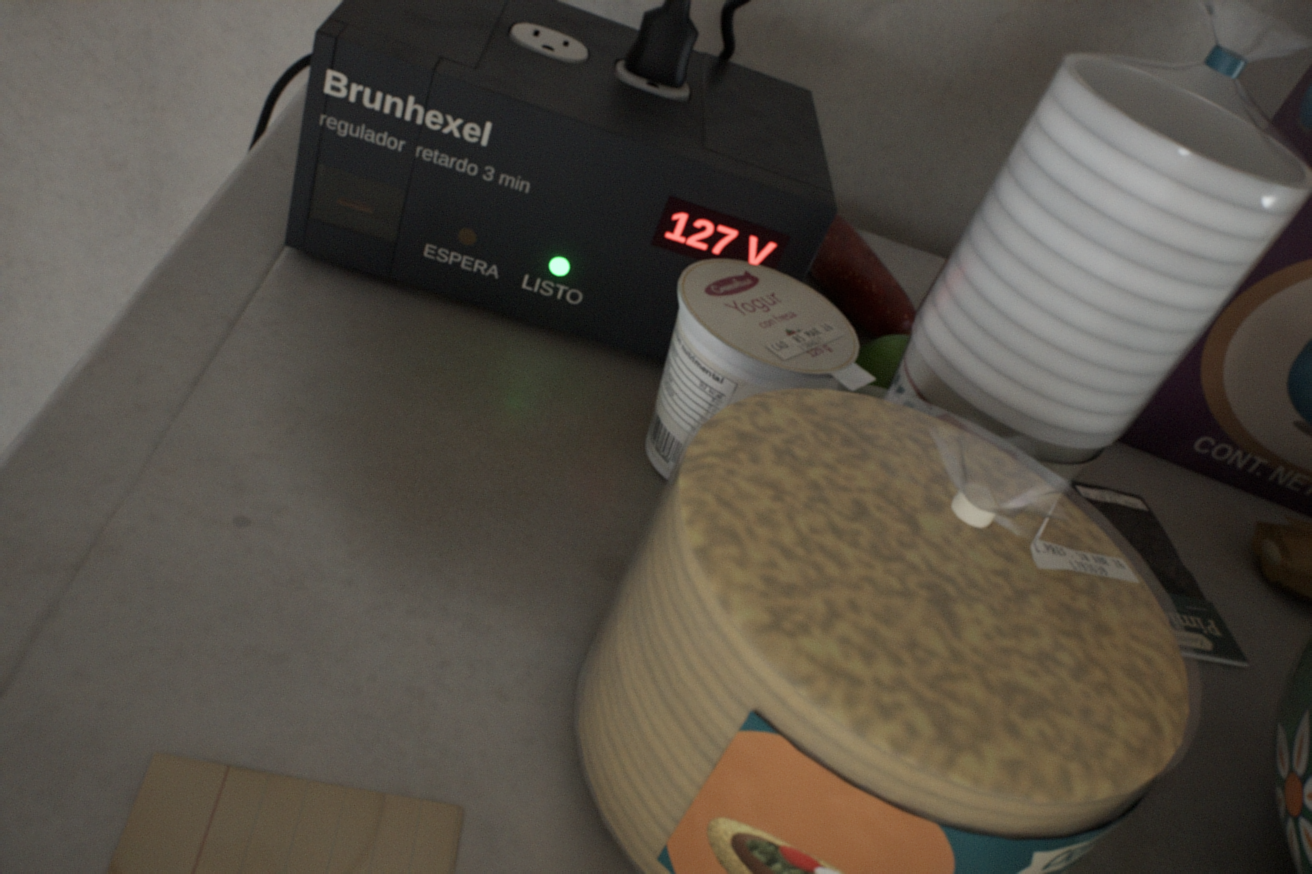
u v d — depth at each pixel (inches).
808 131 18.67
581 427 16.55
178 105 26.94
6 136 27.59
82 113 27.15
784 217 16.56
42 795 9.83
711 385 14.73
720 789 9.84
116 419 13.55
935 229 28.31
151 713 10.77
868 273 21.54
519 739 11.97
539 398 16.75
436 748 11.54
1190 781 15.11
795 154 17.63
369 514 13.77
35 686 10.58
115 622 11.40
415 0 17.17
